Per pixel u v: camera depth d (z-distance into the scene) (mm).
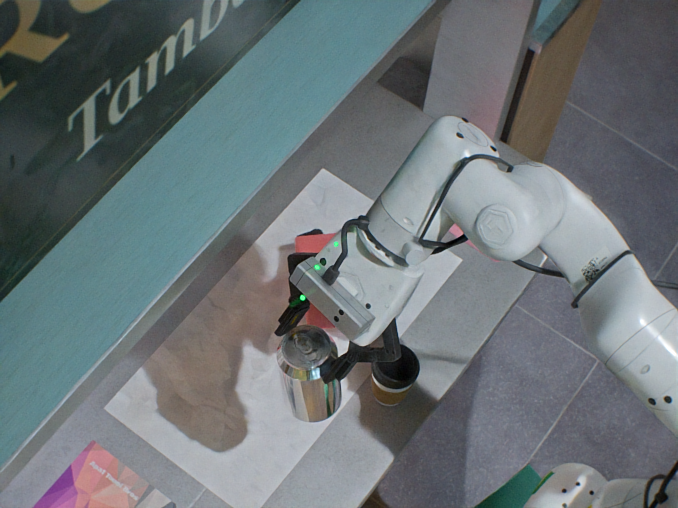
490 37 1669
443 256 1798
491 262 1796
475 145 1095
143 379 1697
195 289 1763
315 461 1649
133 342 1060
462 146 1087
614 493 1302
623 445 2682
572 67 1978
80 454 1644
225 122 956
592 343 1093
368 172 1862
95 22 653
